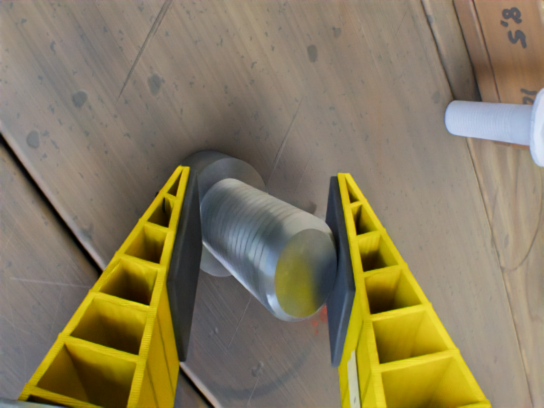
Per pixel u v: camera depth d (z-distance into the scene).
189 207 0.098
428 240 0.205
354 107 0.170
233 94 0.144
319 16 0.156
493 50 0.187
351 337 0.086
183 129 0.137
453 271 0.220
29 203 0.117
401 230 0.194
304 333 0.174
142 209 0.135
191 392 0.154
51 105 0.117
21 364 0.122
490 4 0.174
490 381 0.261
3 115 0.110
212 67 0.139
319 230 0.089
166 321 0.084
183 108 0.136
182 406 0.152
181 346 0.094
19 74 0.111
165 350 0.083
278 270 0.085
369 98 0.174
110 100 0.125
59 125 0.119
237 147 0.148
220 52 0.140
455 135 0.205
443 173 0.204
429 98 0.192
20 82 0.111
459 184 0.212
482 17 0.181
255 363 0.165
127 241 0.088
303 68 0.156
